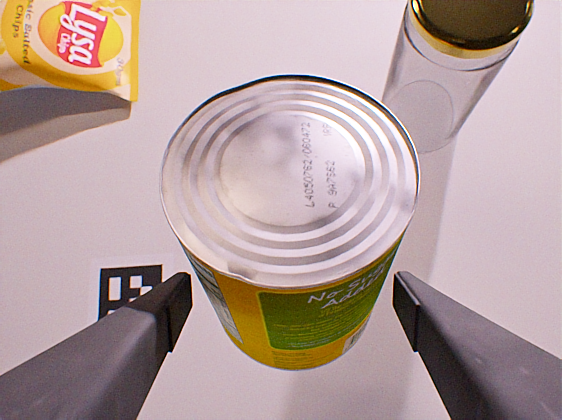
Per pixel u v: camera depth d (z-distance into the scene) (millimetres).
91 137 399
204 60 411
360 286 129
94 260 369
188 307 151
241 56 409
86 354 98
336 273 116
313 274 116
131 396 100
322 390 331
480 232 352
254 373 337
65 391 84
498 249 347
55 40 384
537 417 75
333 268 116
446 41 238
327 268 116
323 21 412
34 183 391
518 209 354
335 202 126
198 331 348
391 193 128
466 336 105
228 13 422
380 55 398
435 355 113
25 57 375
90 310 359
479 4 240
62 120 406
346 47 403
